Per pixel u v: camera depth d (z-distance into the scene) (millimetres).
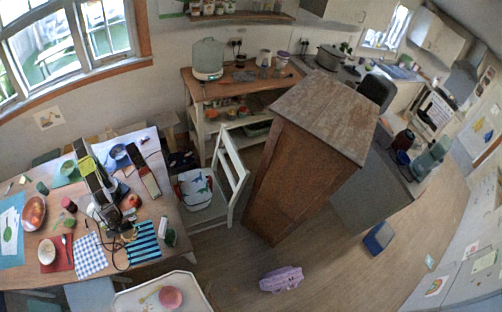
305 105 763
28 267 649
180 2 1150
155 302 742
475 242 1106
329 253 1706
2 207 779
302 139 751
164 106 1856
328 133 686
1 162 1137
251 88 1505
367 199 1537
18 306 802
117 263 833
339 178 746
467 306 553
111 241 892
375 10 1400
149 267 1470
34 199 857
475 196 1973
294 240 1762
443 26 1892
